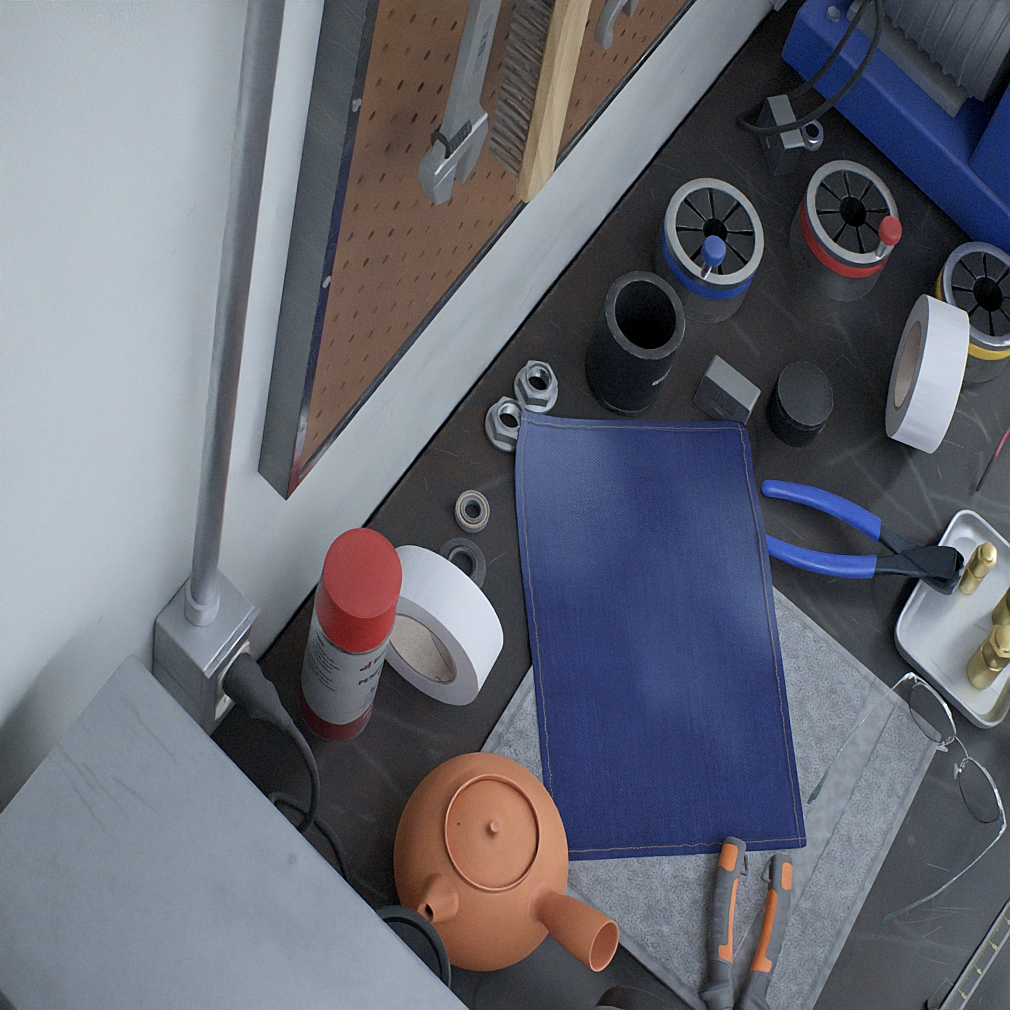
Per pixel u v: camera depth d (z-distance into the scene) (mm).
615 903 1711
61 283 974
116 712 1202
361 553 1566
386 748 1727
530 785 1637
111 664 1382
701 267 1908
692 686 1800
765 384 1943
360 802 1704
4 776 1306
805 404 1900
